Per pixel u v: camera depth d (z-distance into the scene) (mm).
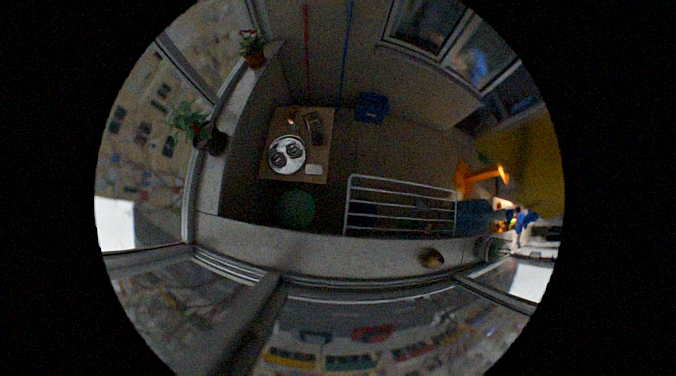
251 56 469
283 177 853
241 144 752
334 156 1510
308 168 852
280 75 983
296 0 252
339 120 1481
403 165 1518
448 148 1565
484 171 1105
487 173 1047
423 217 1466
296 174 856
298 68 982
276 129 883
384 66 852
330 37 630
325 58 860
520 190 58
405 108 1352
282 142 871
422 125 1572
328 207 1460
